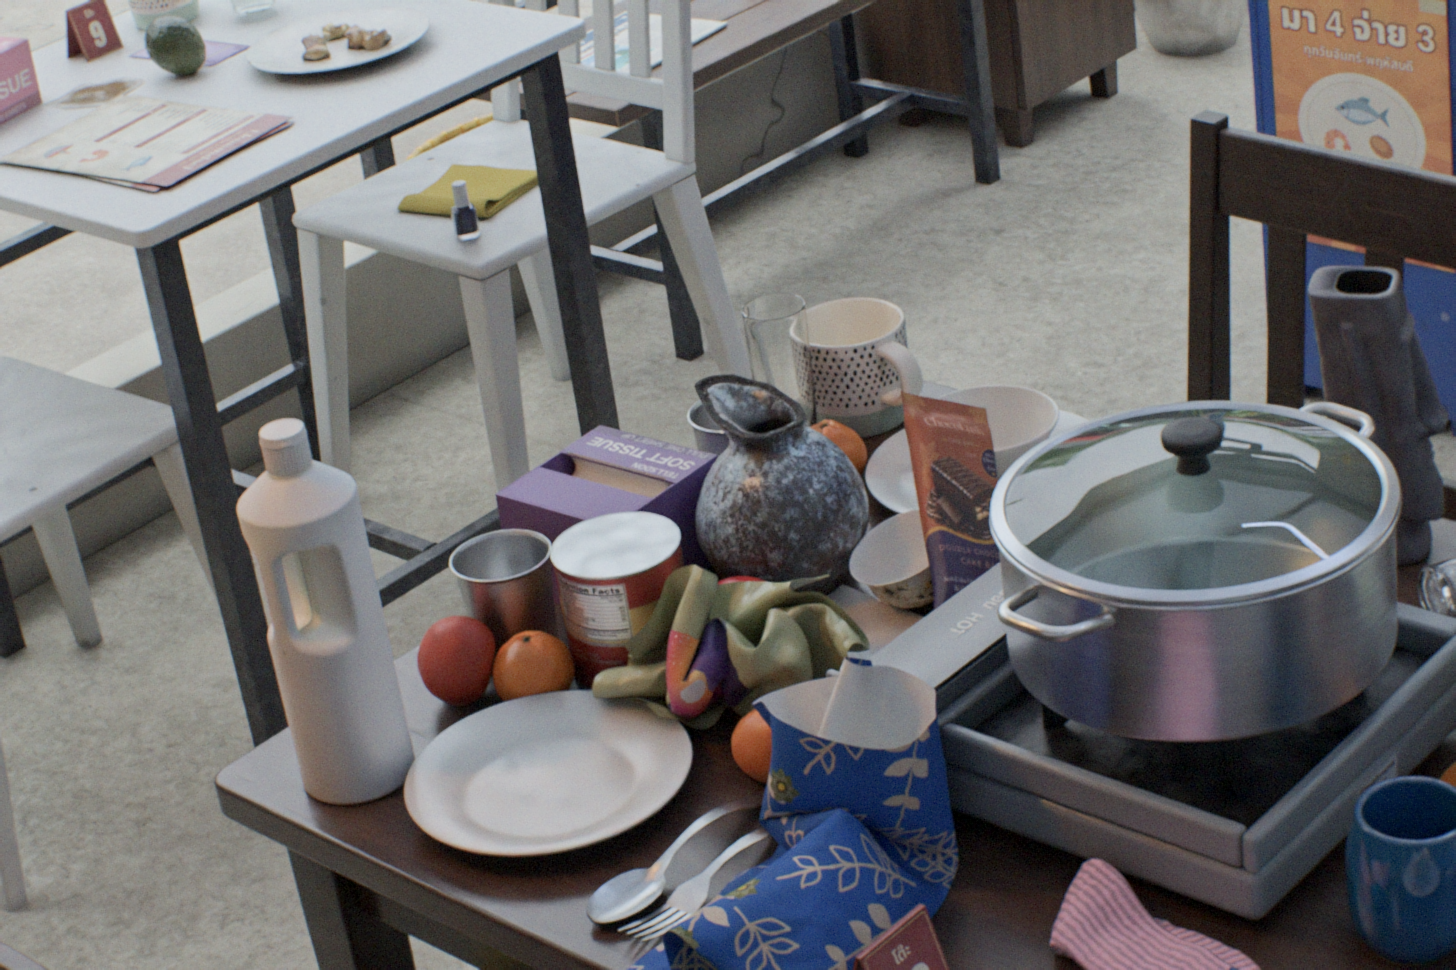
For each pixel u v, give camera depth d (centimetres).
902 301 441.5
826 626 196.5
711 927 168.5
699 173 479.4
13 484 323.6
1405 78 358.5
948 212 470.3
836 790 177.0
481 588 206.7
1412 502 204.1
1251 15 371.2
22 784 349.6
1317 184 247.6
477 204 375.0
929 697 181.2
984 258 451.9
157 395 404.6
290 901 320.0
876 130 507.8
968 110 474.1
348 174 524.4
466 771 198.2
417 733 205.0
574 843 186.7
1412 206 240.9
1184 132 488.4
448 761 198.6
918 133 503.8
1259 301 424.8
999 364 417.4
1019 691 188.5
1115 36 498.3
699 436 224.1
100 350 467.7
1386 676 183.7
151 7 365.1
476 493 403.3
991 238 458.5
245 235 504.4
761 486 209.0
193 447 319.4
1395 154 364.8
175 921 319.2
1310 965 167.7
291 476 188.4
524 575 206.4
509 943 183.6
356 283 428.2
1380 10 356.6
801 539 209.0
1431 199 239.2
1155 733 171.3
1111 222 458.0
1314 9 363.6
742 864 185.4
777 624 196.5
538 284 420.8
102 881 328.2
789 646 196.4
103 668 373.0
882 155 496.7
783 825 180.4
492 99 408.3
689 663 195.6
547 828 191.1
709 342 398.2
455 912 186.6
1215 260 258.6
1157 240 449.4
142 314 478.8
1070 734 183.1
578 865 187.7
